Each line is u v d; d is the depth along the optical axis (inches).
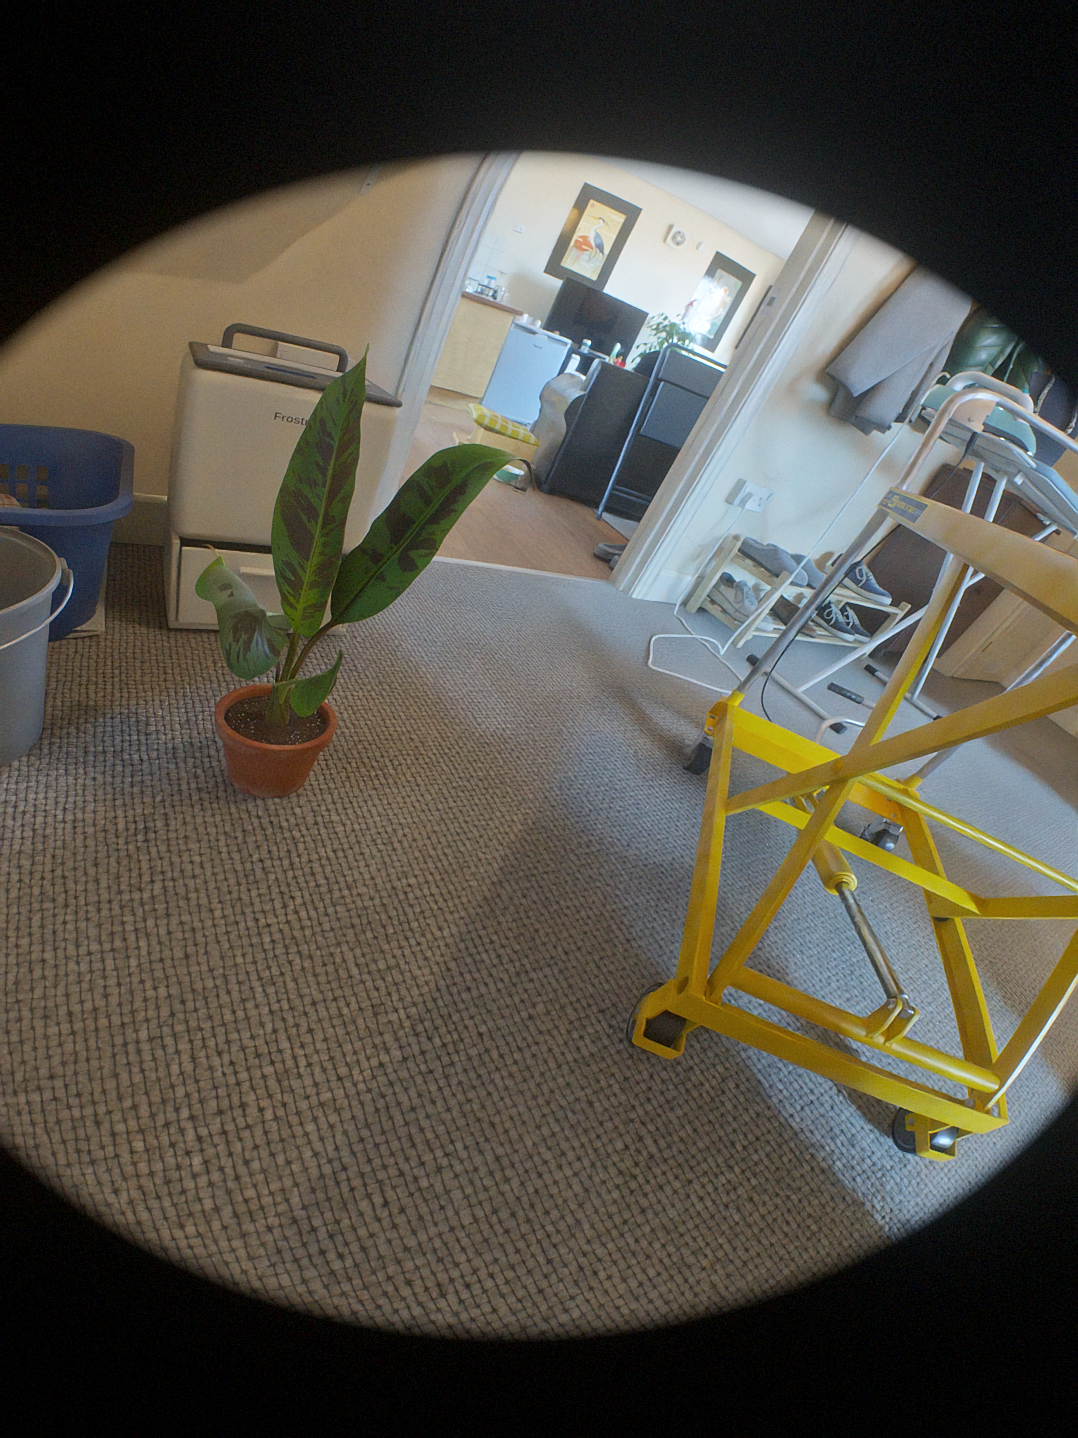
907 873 29.04
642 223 168.26
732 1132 22.81
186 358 30.06
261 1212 15.73
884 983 22.67
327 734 27.77
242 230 31.87
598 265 176.19
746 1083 24.97
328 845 28.35
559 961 27.35
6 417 34.57
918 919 39.42
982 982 36.00
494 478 104.98
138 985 20.14
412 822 31.38
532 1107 21.39
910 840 39.46
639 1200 19.53
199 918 23.14
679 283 190.57
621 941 29.52
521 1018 24.37
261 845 27.04
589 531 96.95
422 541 20.97
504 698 44.82
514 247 162.93
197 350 28.54
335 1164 17.68
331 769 32.58
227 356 29.25
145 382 37.37
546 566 74.12
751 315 210.38
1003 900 27.85
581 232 165.18
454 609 54.73
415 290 39.79
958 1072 21.11
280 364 31.27
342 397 19.51
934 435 31.90
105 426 38.41
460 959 25.73
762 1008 28.81
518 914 28.79
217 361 27.09
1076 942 21.88
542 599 64.30
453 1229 17.08
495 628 54.34
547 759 40.20
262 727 27.20
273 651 23.59
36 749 26.68
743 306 206.09
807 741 43.71
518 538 80.10
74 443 36.66
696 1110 23.22
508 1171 19.18
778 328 54.12
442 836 31.29
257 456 31.38
